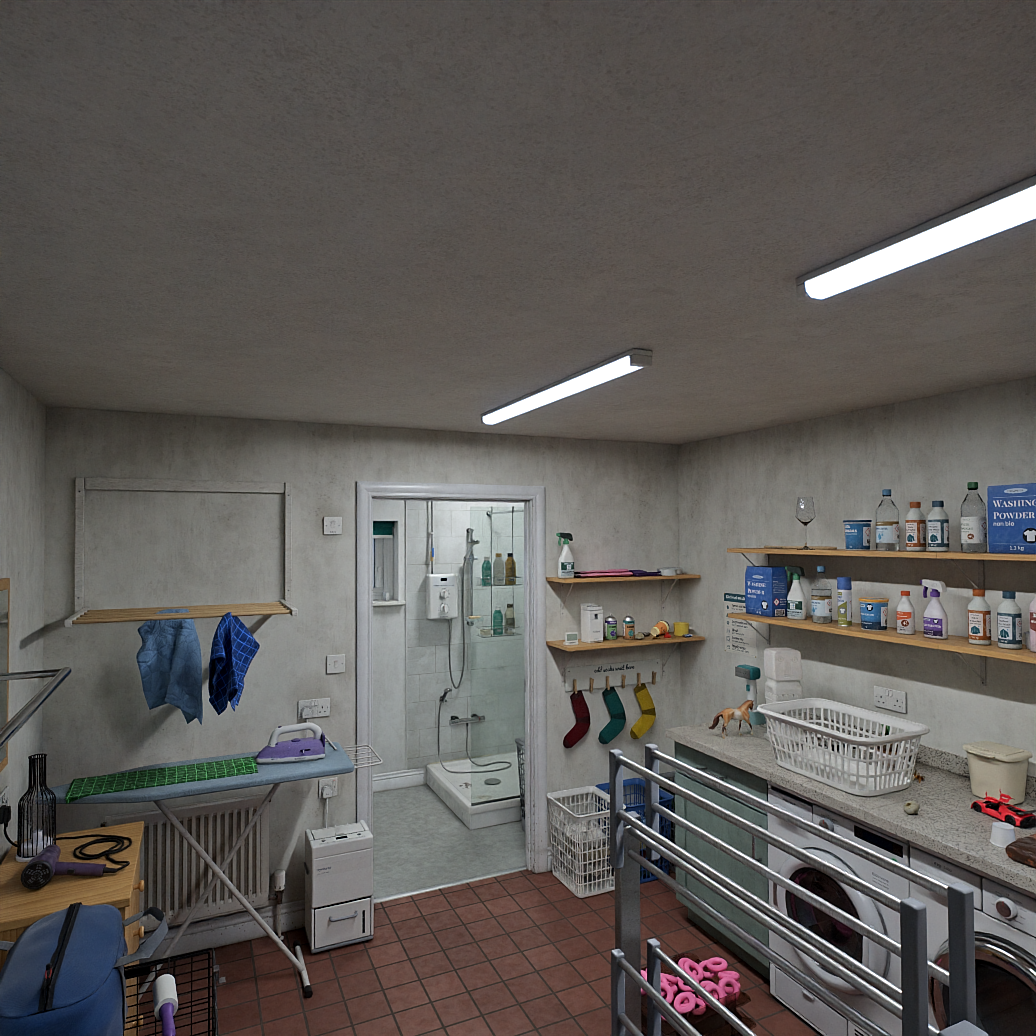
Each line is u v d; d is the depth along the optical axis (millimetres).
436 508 5180
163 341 1935
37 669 2752
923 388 2613
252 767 2794
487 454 3690
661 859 3770
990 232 1152
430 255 1351
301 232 1246
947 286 1535
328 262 1383
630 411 3069
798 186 1090
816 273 1428
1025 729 2438
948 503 2691
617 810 1256
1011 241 1299
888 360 2188
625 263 1395
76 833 2384
